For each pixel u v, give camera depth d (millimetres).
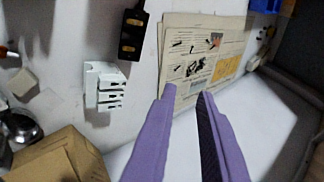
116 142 469
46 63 207
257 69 872
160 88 418
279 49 738
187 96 542
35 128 248
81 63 250
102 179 307
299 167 348
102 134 403
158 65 367
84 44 233
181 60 398
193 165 438
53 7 165
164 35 317
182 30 334
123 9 234
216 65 530
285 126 507
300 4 463
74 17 195
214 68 536
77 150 268
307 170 318
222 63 550
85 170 249
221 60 531
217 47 460
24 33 158
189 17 323
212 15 362
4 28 132
